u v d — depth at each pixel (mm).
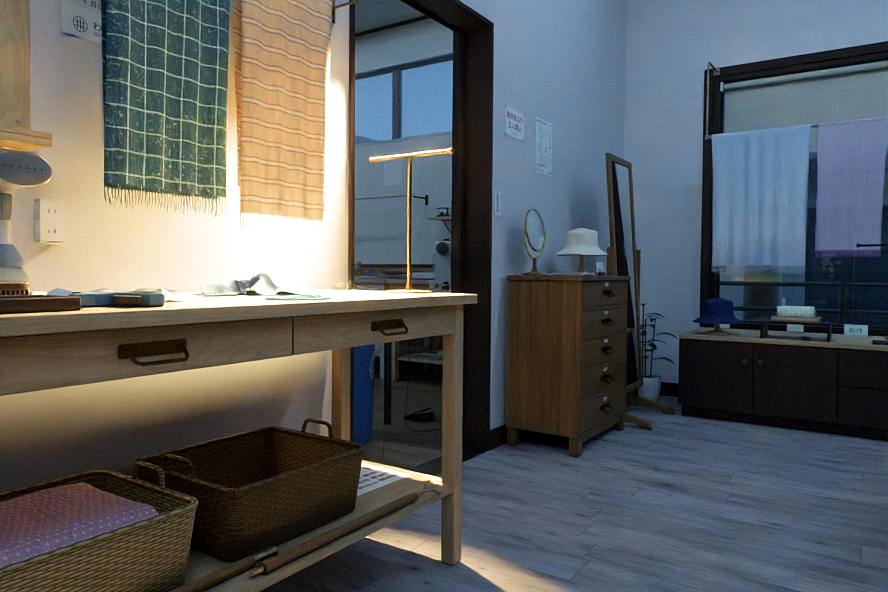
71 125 1486
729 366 3734
